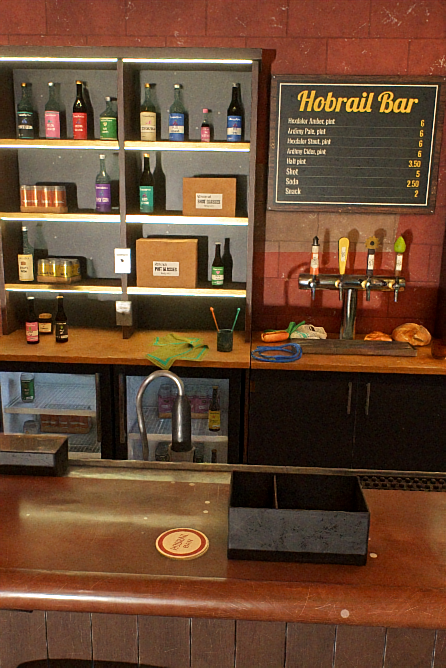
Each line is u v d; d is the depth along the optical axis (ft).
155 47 9.072
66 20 9.990
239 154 10.311
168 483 4.264
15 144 9.595
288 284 10.836
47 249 10.848
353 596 3.017
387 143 10.131
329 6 9.756
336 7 9.755
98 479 4.302
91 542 3.541
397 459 9.407
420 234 10.524
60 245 10.820
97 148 9.980
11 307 10.449
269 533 3.348
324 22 9.814
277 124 10.143
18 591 3.060
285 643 4.091
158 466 4.655
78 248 10.818
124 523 3.747
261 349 9.697
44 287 10.115
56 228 10.753
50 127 9.983
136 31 9.979
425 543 3.597
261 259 10.755
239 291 9.975
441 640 3.983
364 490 4.219
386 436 9.328
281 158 10.267
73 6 9.936
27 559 3.368
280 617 3.013
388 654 4.027
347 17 9.781
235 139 9.934
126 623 4.067
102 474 4.553
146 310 11.024
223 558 3.413
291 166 10.290
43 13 9.982
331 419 9.306
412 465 9.419
